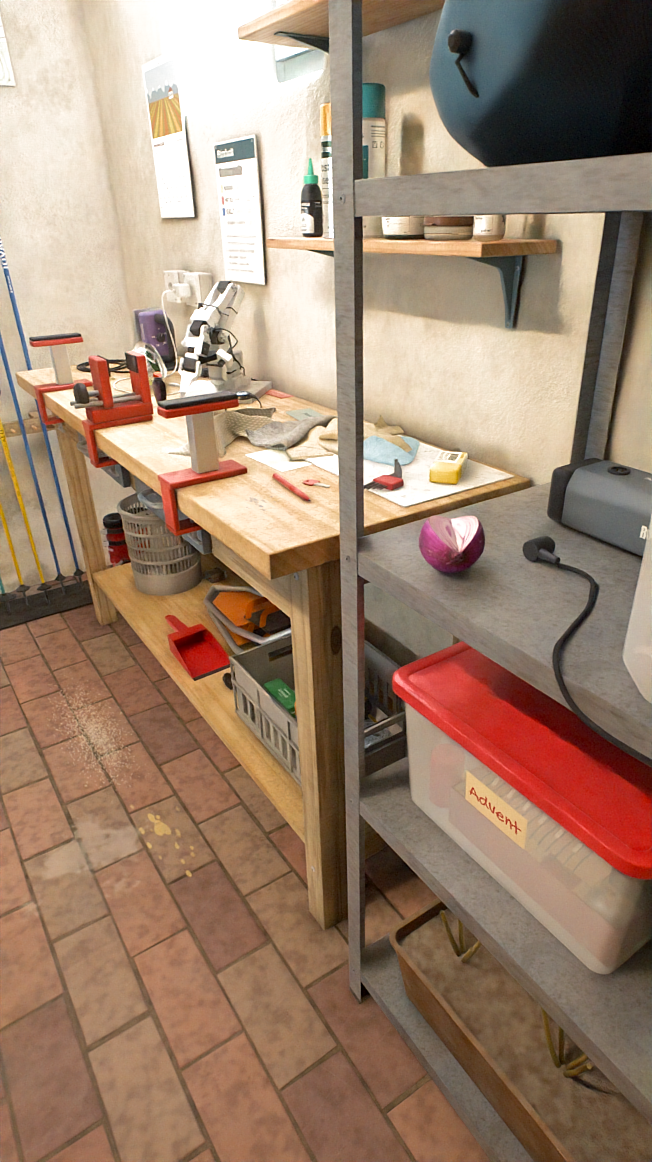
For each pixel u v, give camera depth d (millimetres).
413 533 865
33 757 1871
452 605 704
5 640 2400
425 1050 1100
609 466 840
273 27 1109
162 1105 1127
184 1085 1155
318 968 1330
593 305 928
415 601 749
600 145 566
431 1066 1079
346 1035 1219
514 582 746
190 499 1102
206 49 1813
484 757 782
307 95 1361
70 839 1623
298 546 937
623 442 1000
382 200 612
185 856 1572
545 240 970
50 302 2412
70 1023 1246
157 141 1939
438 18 1053
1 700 2097
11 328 2375
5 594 2507
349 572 845
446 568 744
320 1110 1117
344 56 597
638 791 725
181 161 1854
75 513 2289
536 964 784
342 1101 1127
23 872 1541
